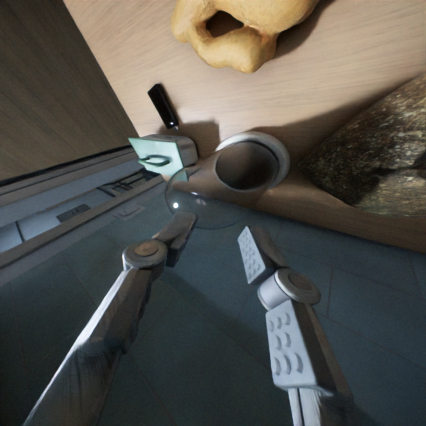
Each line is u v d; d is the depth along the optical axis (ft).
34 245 1.173
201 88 0.631
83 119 3.075
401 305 0.585
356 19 0.334
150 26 0.547
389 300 0.602
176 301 0.706
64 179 3.287
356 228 0.801
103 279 0.856
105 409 0.471
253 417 0.424
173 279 0.799
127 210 1.411
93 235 1.199
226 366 0.512
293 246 0.869
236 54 0.412
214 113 0.692
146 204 1.494
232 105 0.622
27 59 2.255
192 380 0.497
